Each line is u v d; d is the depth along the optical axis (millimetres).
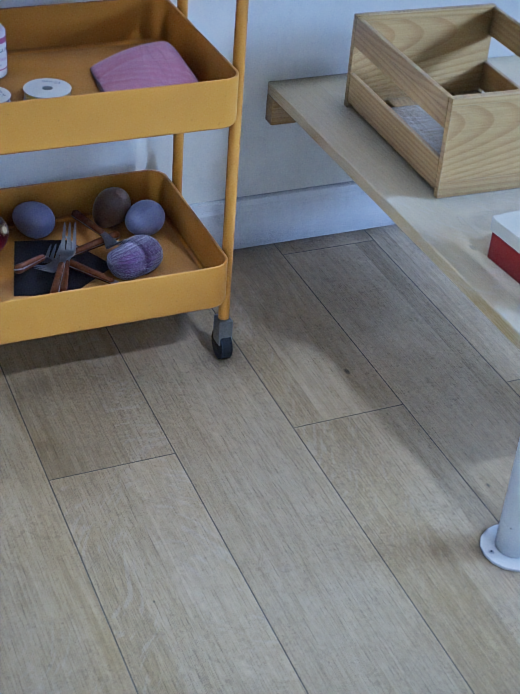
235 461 1843
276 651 1553
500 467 1872
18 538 1684
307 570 1671
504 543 1702
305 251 2349
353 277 2285
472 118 1805
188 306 1910
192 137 2187
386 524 1754
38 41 1928
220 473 1819
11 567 1639
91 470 1806
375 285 2267
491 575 1686
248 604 1614
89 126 1675
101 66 1859
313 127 2043
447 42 2110
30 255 2014
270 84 2173
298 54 2178
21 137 1646
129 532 1707
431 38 2095
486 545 1726
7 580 1620
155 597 1613
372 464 1858
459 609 1632
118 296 1849
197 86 1706
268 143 2256
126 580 1634
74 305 1827
